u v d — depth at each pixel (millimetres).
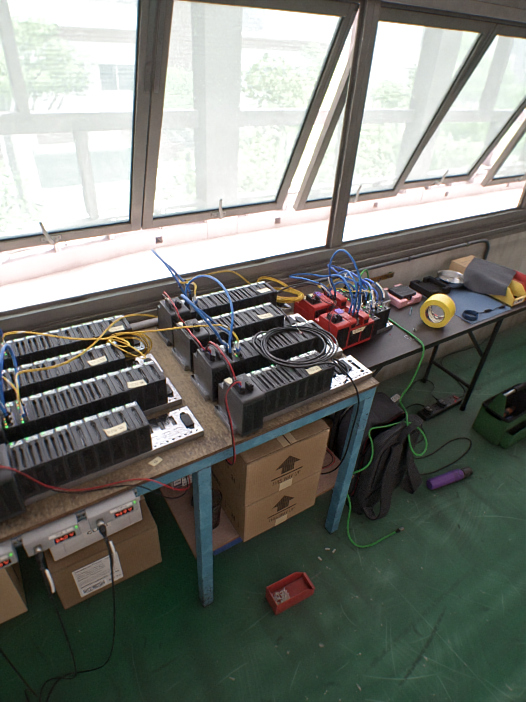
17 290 2506
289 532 1821
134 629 1490
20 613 1502
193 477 1177
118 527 1512
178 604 1565
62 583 1443
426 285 2164
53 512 950
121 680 1368
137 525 1547
